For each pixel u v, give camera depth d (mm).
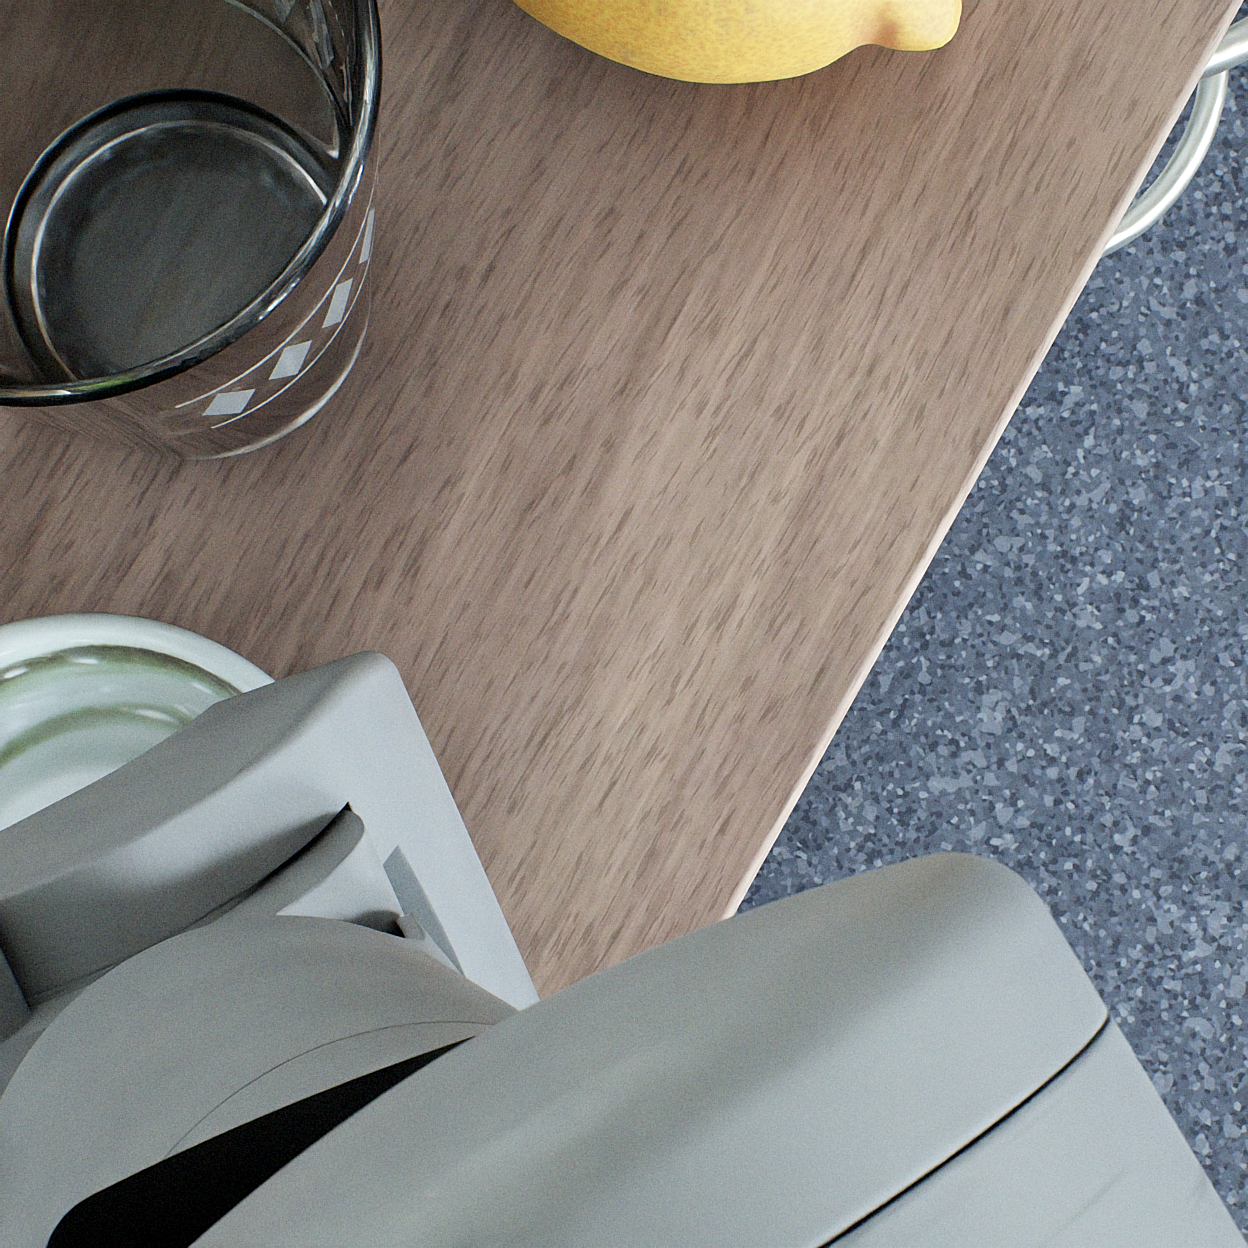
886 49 561
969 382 558
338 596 551
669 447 555
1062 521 1445
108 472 552
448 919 411
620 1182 150
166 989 325
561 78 559
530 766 550
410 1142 159
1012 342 558
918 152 560
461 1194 150
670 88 559
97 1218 232
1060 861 1434
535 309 556
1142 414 1449
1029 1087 162
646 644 553
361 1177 158
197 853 364
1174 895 1435
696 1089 152
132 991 331
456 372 555
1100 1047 170
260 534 552
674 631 553
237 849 368
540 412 555
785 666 553
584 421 555
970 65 561
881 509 555
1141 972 1432
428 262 556
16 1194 318
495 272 556
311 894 361
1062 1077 164
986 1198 156
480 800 550
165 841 361
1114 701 1440
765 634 553
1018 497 1445
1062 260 560
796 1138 152
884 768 1435
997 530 1444
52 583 550
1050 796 1436
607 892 549
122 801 381
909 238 559
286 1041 291
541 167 558
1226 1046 1431
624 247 557
